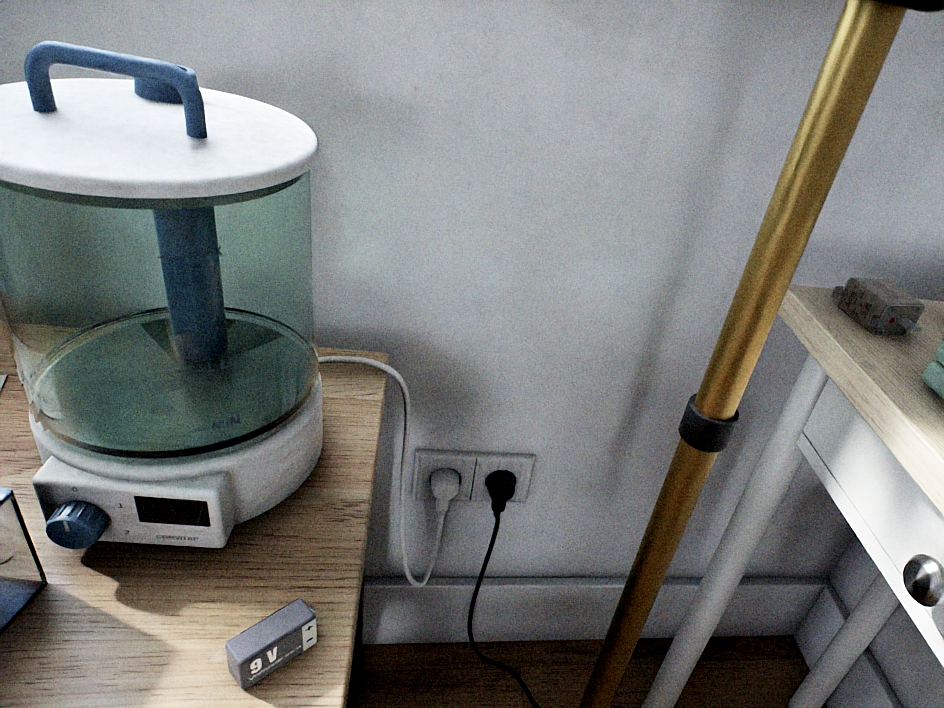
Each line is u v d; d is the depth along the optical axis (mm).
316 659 373
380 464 801
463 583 935
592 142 614
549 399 782
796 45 591
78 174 281
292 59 537
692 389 807
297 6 517
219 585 399
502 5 538
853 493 551
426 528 877
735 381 320
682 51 580
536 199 637
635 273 701
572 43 562
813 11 577
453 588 929
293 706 349
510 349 733
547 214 648
